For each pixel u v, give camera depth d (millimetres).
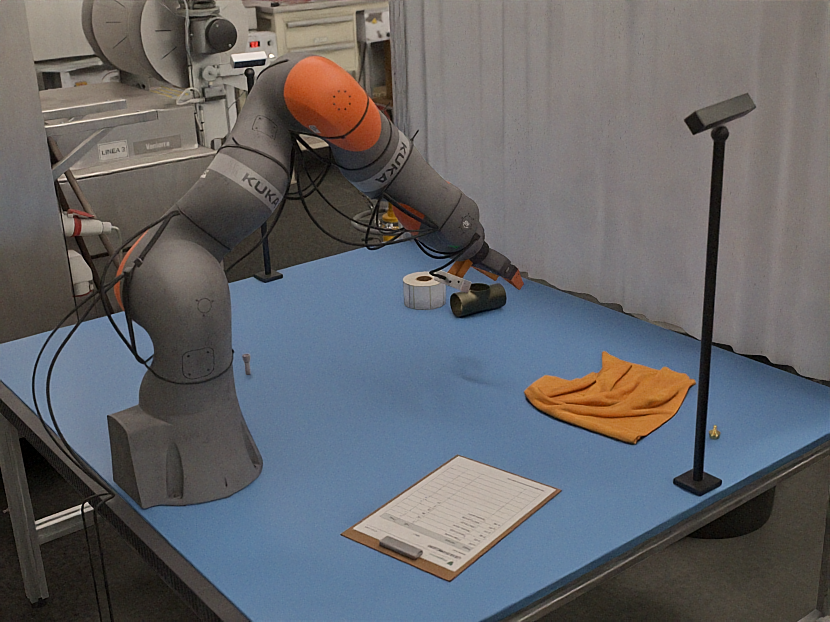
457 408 2216
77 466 1896
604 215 2654
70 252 3242
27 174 3032
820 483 3254
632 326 2586
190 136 3732
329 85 1847
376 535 1785
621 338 2521
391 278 2964
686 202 2463
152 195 3614
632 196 2564
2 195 3008
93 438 2151
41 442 2172
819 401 2186
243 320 2714
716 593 2775
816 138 2157
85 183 3468
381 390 2308
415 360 2447
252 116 1910
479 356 2455
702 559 2915
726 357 2401
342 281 2956
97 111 3373
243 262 5390
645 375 2300
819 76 2121
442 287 2739
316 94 1845
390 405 2240
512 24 2744
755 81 2217
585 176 2691
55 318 3195
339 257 3149
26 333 3156
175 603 2818
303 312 2750
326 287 2916
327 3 6587
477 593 1637
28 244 3088
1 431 2631
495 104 2883
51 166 3296
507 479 1937
